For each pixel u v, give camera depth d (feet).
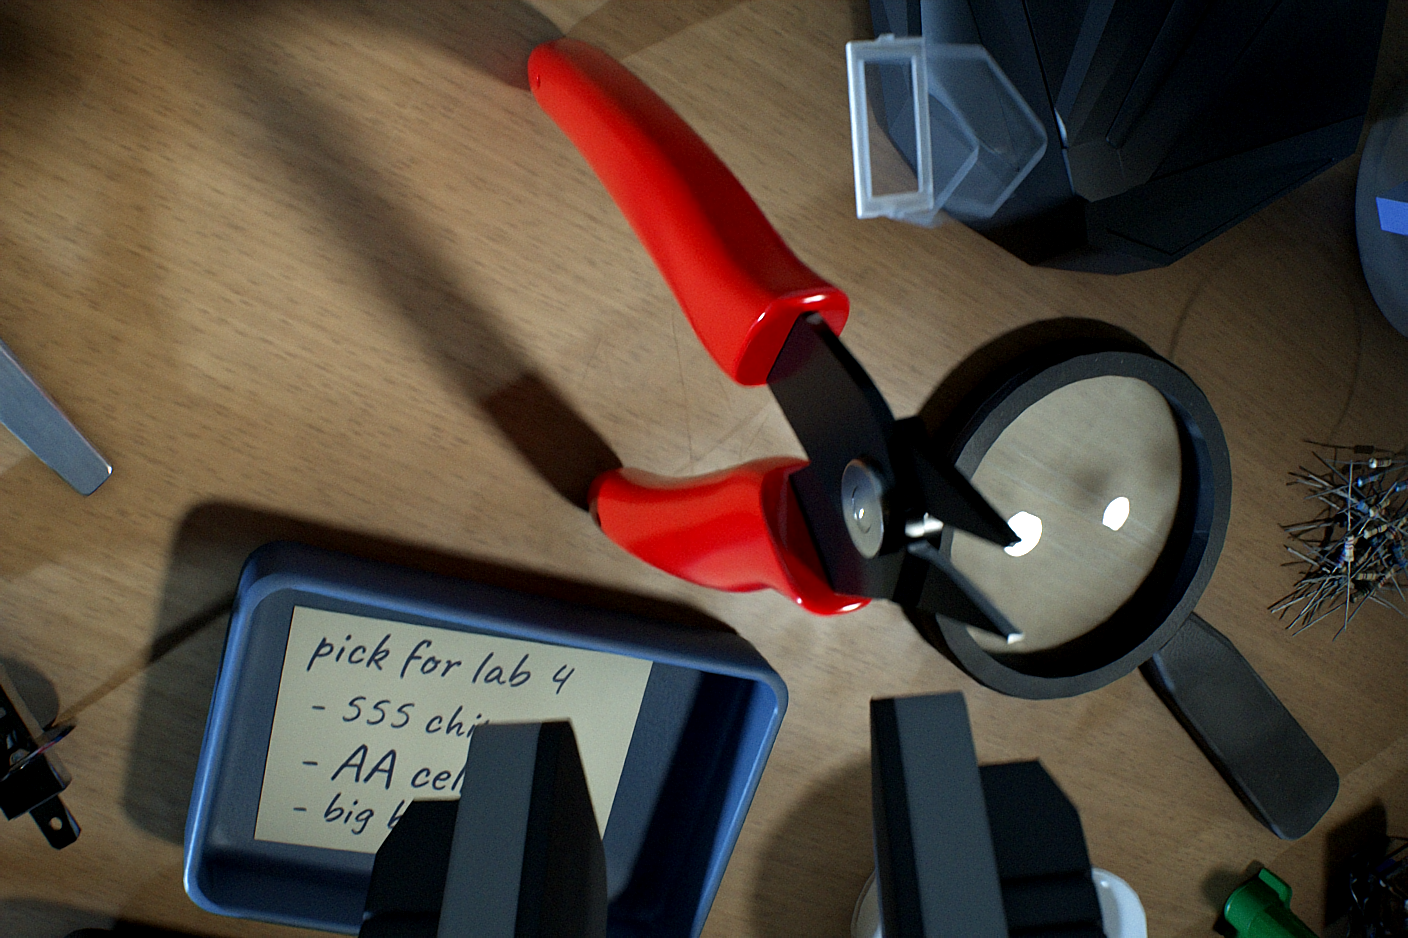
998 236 0.750
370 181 0.649
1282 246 0.840
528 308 0.693
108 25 0.586
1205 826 0.970
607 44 0.667
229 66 0.611
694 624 0.776
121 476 0.648
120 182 0.609
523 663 0.736
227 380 0.653
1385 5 0.732
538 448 0.716
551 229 0.685
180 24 0.597
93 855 0.696
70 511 0.644
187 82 0.606
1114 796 0.926
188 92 0.608
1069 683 0.838
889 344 0.765
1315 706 0.974
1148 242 0.748
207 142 0.618
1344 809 1.026
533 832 0.287
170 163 0.614
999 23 0.667
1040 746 0.888
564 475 0.725
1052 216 0.711
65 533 0.646
